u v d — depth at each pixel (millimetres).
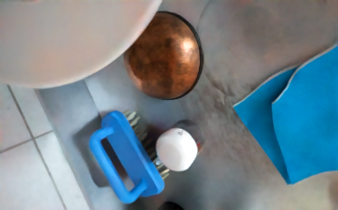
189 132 282
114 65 371
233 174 299
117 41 68
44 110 356
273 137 253
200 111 303
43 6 72
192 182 342
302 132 228
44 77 72
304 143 231
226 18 254
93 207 351
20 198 295
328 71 206
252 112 259
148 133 367
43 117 358
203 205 342
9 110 323
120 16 69
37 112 353
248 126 266
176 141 262
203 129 307
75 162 354
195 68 273
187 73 267
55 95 371
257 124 260
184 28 266
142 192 339
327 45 209
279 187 269
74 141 367
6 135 309
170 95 289
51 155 346
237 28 250
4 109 319
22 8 73
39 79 72
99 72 396
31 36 73
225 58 266
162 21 264
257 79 252
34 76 72
